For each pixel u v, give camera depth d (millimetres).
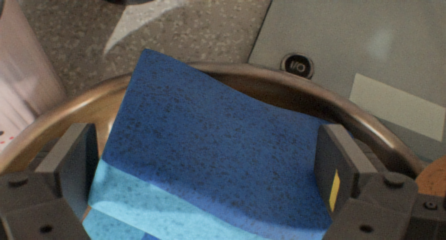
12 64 157
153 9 265
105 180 118
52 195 90
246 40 261
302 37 242
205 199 116
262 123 157
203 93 155
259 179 130
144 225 126
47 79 193
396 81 237
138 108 131
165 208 121
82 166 122
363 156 114
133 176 116
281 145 151
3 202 86
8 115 172
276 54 237
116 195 121
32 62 174
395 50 245
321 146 137
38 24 255
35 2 261
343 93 231
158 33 258
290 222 121
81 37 253
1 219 90
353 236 71
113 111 194
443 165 131
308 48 240
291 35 242
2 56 149
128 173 116
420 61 244
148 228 126
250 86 195
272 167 138
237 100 162
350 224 74
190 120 138
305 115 178
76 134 124
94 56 249
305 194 134
